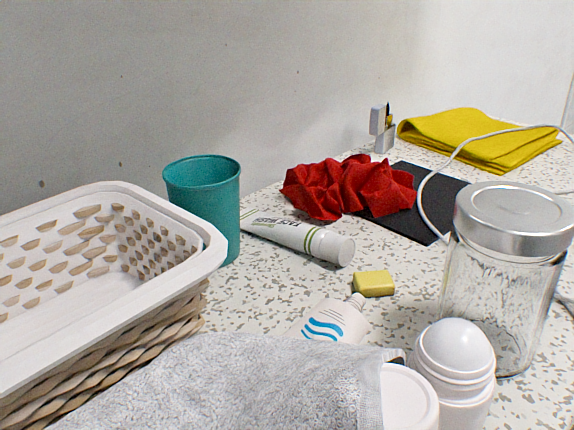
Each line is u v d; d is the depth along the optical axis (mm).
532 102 1233
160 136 507
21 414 275
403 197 533
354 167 532
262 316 407
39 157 427
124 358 323
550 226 288
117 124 468
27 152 419
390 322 398
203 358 306
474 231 300
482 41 931
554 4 1118
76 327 275
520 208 308
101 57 435
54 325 397
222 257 342
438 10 788
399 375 226
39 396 278
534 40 1107
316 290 435
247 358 305
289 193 571
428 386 218
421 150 706
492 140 696
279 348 305
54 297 421
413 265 464
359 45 679
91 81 436
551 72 1257
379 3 678
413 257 476
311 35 608
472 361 242
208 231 362
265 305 419
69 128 437
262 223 512
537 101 1257
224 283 446
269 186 615
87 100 440
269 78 584
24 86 399
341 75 675
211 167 477
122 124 472
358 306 386
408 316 403
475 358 243
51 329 393
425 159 678
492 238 291
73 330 273
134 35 449
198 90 520
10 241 383
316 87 648
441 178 616
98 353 302
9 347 376
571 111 1474
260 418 245
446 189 590
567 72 1348
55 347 264
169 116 506
